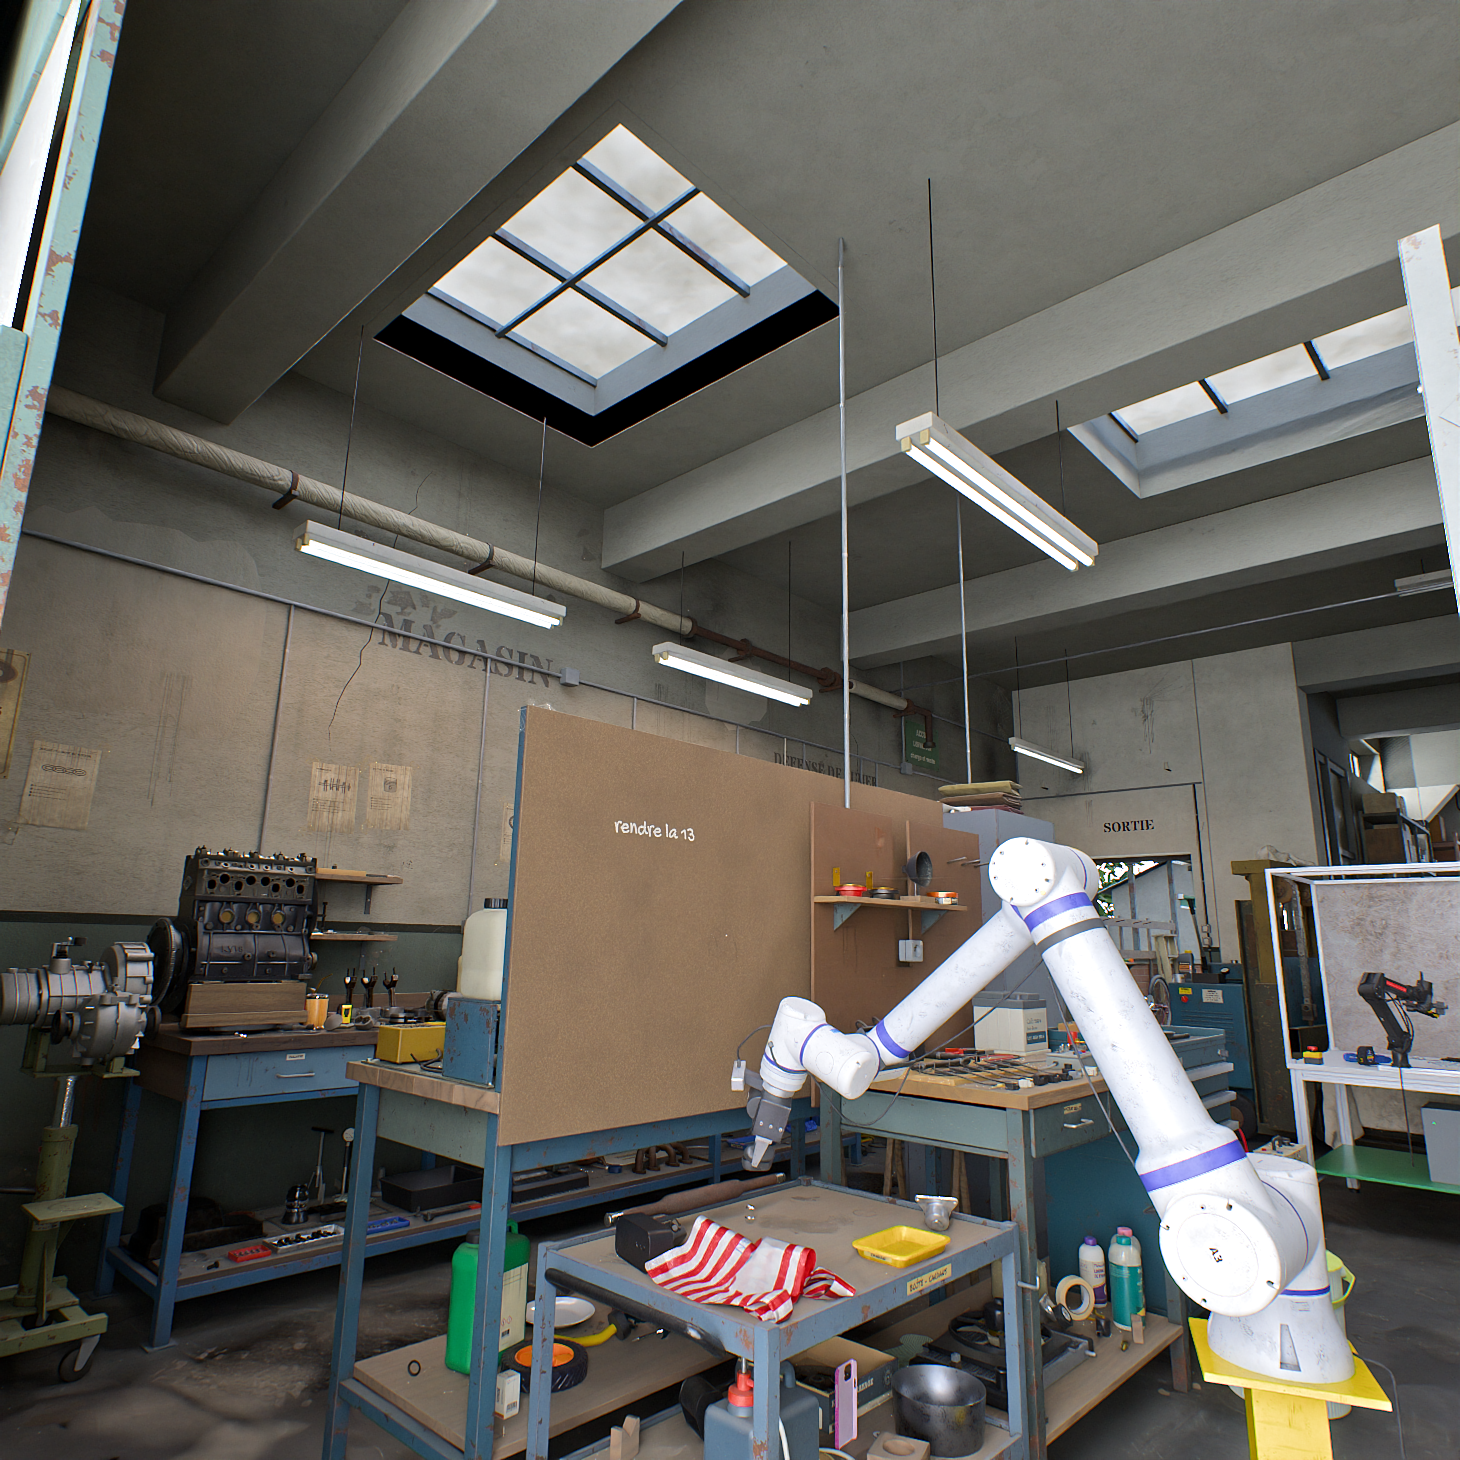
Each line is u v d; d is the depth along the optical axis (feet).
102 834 11.366
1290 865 21.573
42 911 10.823
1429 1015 14.594
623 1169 14.417
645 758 7.671
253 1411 8.023
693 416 14.948
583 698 17.177
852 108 9.414
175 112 9.615
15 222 3.515
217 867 10.652
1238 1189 4.464
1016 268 11.571
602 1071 6.916
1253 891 20.886
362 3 8.456
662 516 16.918
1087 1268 9.320
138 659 11.914
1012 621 20.339
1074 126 9.568
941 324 12.634
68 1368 8.469
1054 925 5.244
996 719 29.237
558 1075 6.631
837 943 8.971
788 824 8.905
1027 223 10.854
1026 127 9.591
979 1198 12.394
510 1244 7.550
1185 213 10.661
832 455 14.355
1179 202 10.507
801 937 8.812
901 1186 12.720
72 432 11.732
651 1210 6.477
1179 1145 4.605
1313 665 24.574
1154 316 11.206
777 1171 16.997
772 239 11.168
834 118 9.531
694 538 16.469
